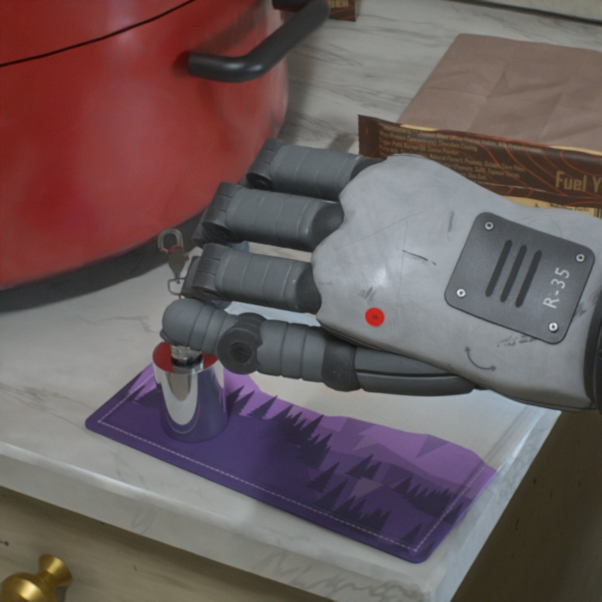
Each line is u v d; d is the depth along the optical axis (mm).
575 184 812
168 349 704
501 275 476
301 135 955
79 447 714
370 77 1018
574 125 948
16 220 760
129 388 747
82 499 707
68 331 792
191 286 521
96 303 812
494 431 707
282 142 529
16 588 758
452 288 477
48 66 723
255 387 743
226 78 762
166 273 833
